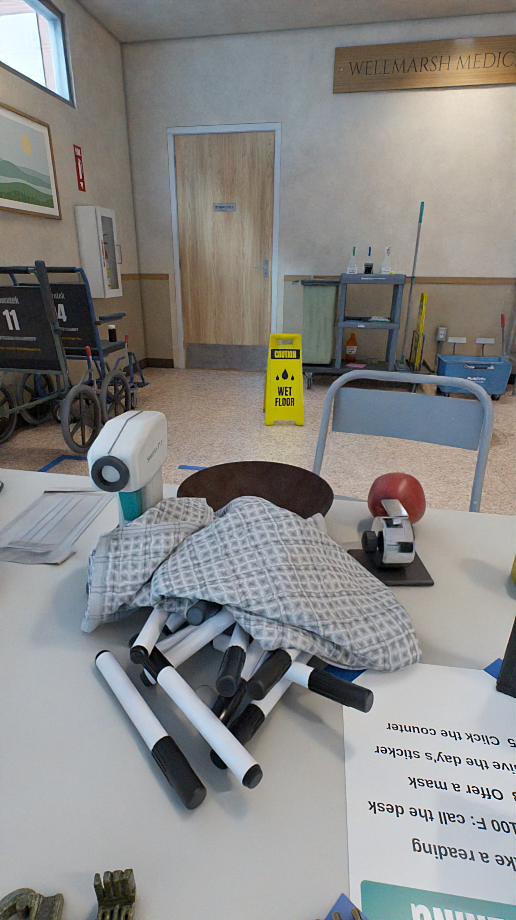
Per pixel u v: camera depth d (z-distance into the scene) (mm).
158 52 4073
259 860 249
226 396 4036
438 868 246
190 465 2637
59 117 3363
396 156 4028
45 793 279
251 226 4464
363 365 4235
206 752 304
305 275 4515
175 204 4507
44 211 3268
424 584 461
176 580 357
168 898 233
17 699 340
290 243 4440
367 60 3805
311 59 3890
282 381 3265
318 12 3577
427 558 508
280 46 3896
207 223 4528
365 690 298
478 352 4482
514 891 237
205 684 353
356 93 3917
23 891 234
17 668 366
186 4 3482
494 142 3865
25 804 274
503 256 4153
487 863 248
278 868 245
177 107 4200
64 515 586
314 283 3941
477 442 1135
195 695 310
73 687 350
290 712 331
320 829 263
